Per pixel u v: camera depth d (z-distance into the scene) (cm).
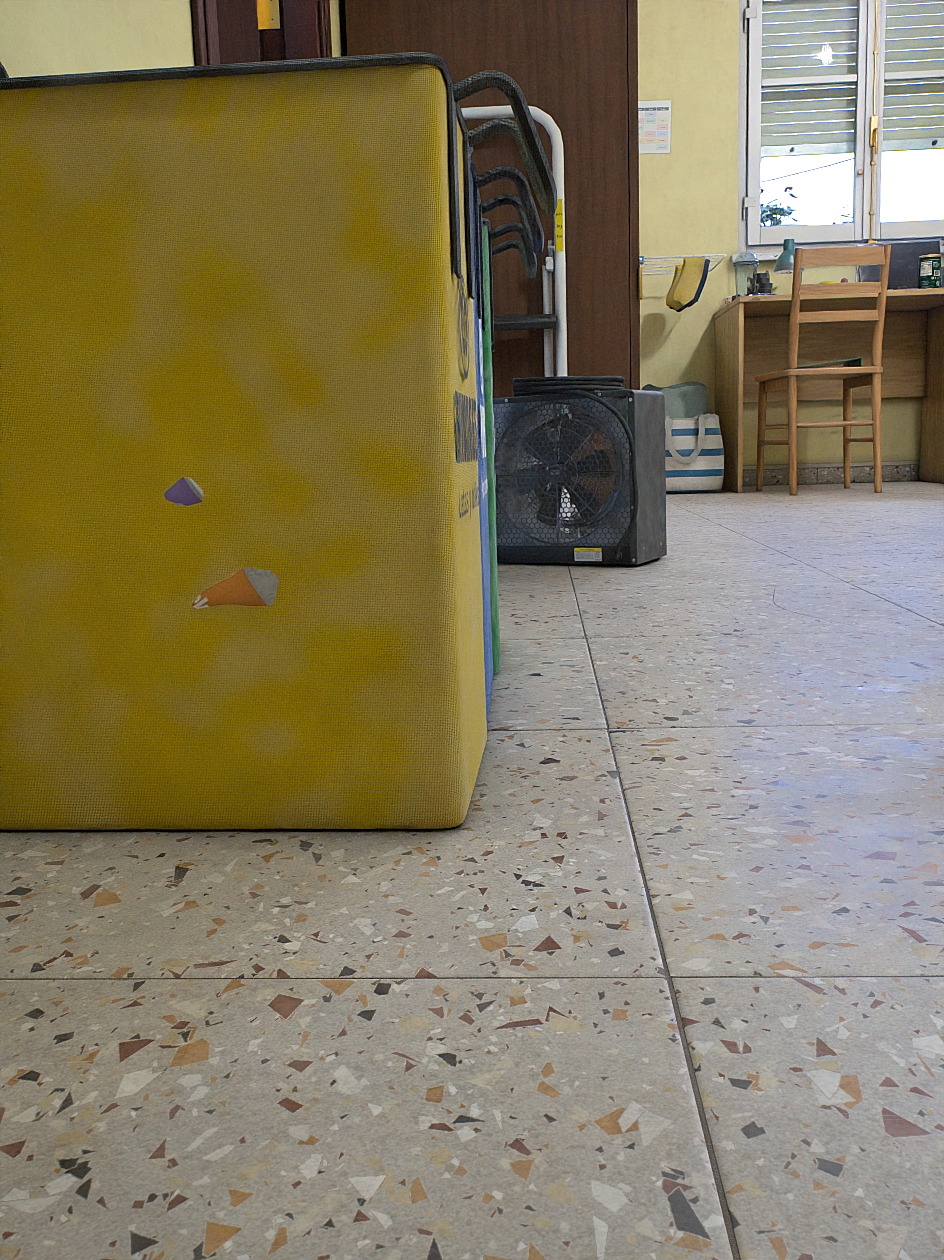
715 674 102.7
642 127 470.2
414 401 59.2
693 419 434.8
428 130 57.1
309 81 57.0
